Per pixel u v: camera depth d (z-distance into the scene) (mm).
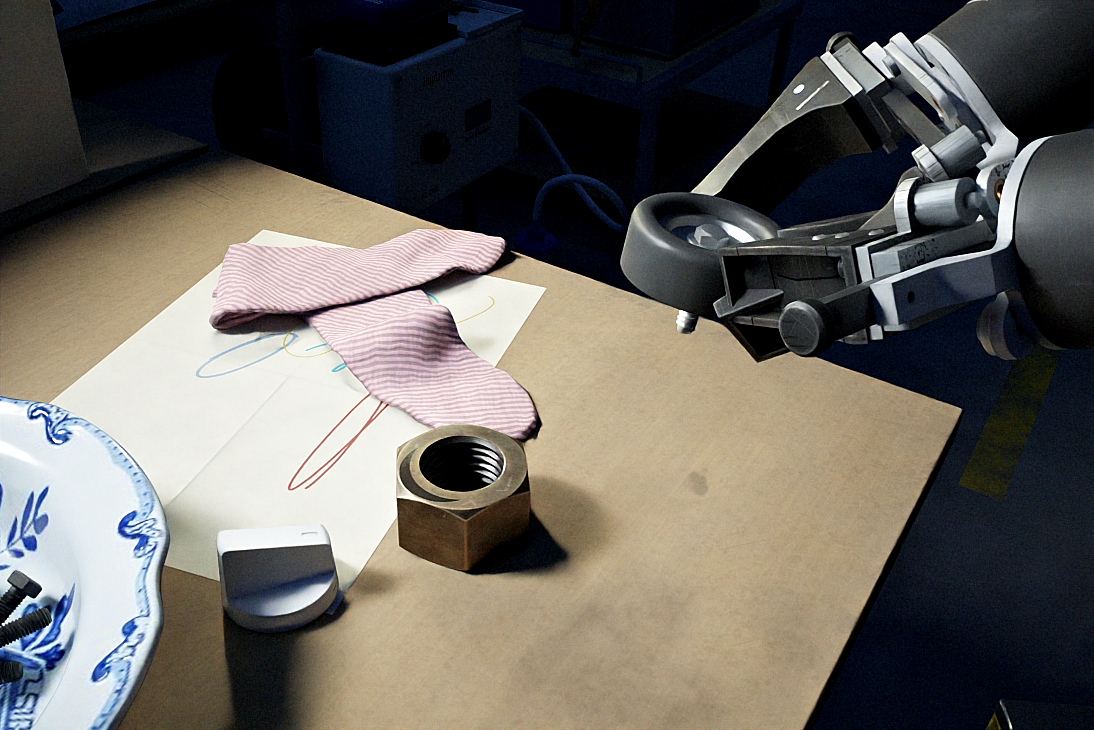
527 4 2371
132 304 637
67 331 609
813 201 2671
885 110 379
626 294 675
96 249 691
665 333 638
